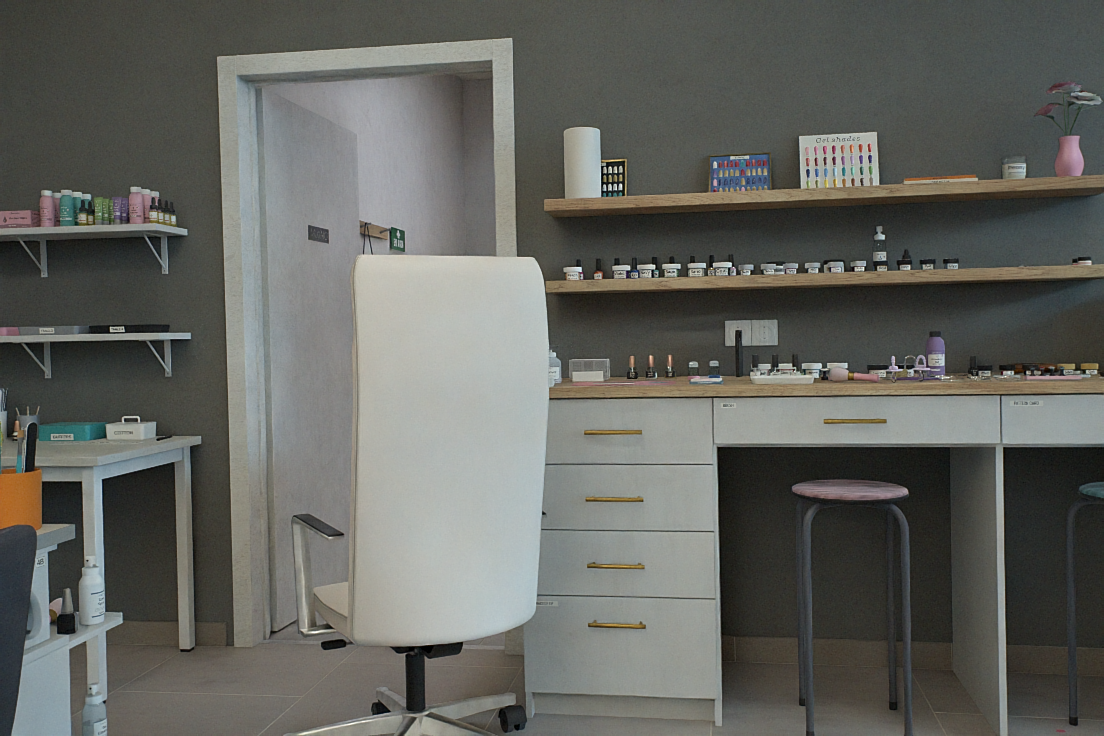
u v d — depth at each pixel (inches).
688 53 134.89
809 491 110.99
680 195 127.82
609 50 136.52
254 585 147.49
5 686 53.71
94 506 123.95
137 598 149.84
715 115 134.57
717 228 134.96
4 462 124.54
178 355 147.70
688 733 112.28
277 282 154.81
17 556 52.67
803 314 133.54
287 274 158.12
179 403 147.90
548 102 138.04
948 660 131.62
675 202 127.94
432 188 257.30
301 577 100.54
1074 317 128.36
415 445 89.97
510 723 112.34
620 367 137.57
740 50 133.81
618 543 114.51
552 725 115.25
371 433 88.84
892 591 117.74
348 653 142.94
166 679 134.06
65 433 143.19
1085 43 127.24
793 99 132.93
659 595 113.95
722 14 134.04
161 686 131.43
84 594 76.65
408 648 101.57
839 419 108.79
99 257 149.17
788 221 133.49
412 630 91.28
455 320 90.38
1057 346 128.77
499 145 138.77
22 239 149.00
